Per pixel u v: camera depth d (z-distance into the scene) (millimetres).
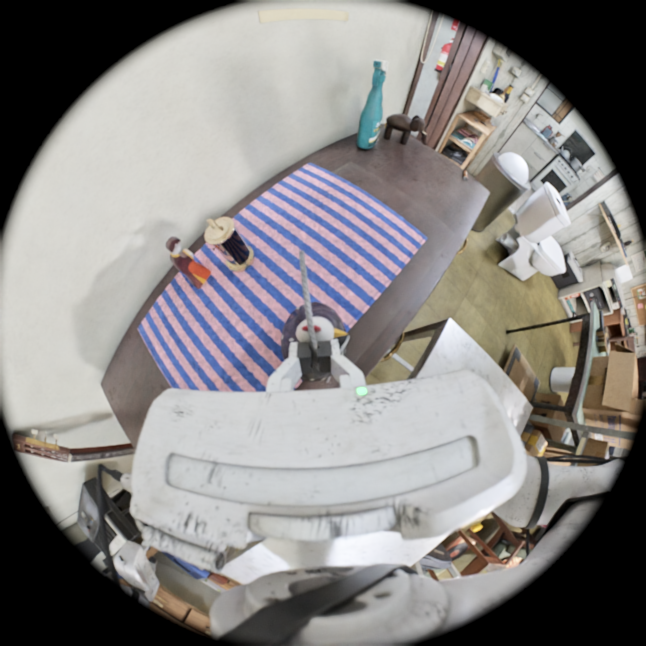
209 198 311
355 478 58
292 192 371
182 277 337
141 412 291
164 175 196
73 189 77
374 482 56
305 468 61
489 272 1208
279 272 336
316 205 363
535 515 68
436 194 382
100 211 139
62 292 136
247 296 328
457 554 610
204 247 348
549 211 551
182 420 73
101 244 173
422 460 60
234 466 61
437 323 402
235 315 323
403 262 340
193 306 326
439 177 397
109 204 147
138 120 90
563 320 595
